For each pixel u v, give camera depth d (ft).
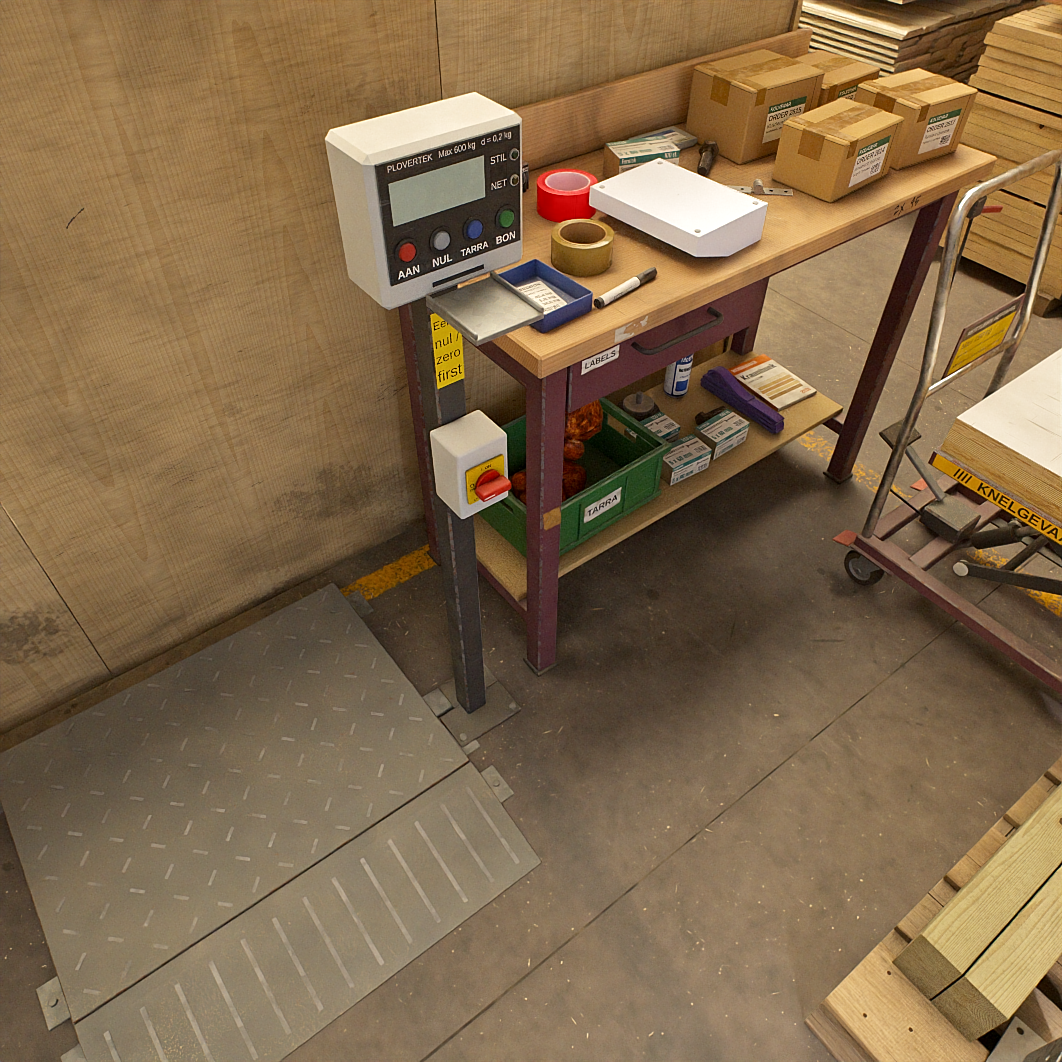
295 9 4.260
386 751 5.637
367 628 6.353
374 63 4.670
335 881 5.045
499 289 3.392
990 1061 4.089
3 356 4.388
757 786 5.605
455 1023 4.629
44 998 4.699
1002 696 6.093
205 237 4.668
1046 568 6.952
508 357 4.473
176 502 5.604
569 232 4.593
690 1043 4.563
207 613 6.382
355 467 6.426
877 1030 4.193
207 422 5.384
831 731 5.893
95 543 5.407
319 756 5.611
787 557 7.035
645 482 6.350
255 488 5.947
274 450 5.850
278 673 6.070
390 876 5.099
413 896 5.046
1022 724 5.933
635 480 6.234
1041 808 4.524
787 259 4.749
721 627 6.525
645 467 6.217
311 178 4.842
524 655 6.340
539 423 4.484
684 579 6.866
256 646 6.236
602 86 5.377
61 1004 4.678
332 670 6.089
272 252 4.965
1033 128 8.894
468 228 3.227
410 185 2.973
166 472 5.418
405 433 6.539
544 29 5.193
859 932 4.962
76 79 3.868
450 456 3.891
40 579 5.316
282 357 5.439
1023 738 5.856
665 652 6.360
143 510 5.482
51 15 3.673
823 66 5.835
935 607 6.665
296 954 4.800
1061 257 9.213
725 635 6.472
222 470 5.679
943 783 5.621
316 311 5.391
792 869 5.220
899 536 7.205
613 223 4.909
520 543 6.094
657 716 5.975
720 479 6.761
